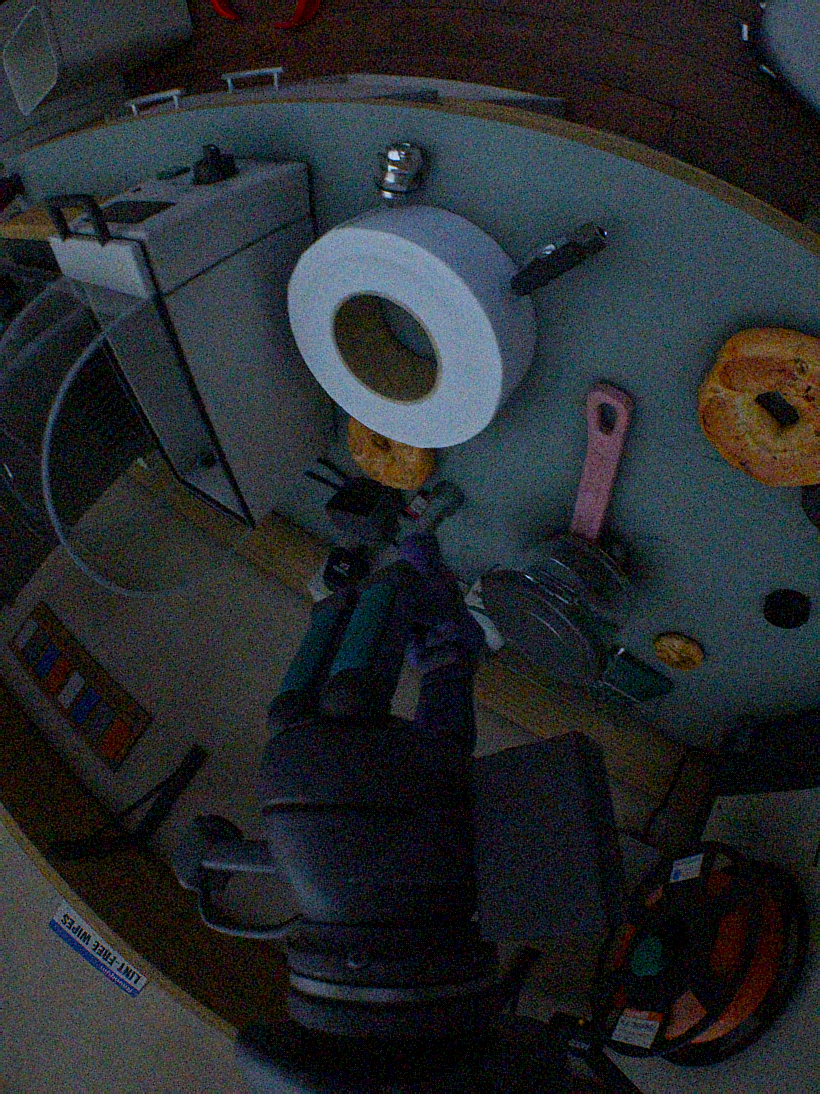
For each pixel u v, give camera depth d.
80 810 0.451
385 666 0.080
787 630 0.309
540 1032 0.050
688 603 0.362
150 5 0.458
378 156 0.179
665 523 0.311
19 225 0.284
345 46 0.641
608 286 0.201
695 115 0.501
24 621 0.621
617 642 0.479
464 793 0.074
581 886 0.050
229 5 0.542
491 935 0.052
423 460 0.376
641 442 0.270
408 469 0.384
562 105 0.603
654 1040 0.183
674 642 0.398
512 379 0.247
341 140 0.193
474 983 0.052
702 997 0.183
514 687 0.635
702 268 0.165
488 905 0.055
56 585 0.668
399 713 0.628
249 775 0.570
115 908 0.320
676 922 0.279
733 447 0.204
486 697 0.626
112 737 0.558
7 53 0.352
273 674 0.639
